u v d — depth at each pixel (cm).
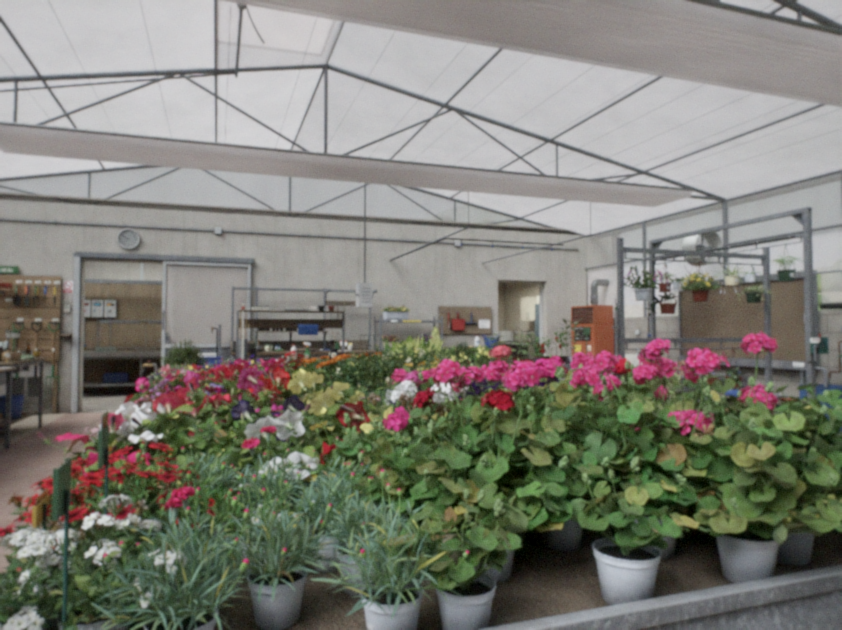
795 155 658.1
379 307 992.6
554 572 130.9
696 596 111.6
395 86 669.2
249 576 109.0
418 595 103.7
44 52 516.8
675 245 912.1
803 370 688.8
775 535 111.7
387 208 1013.6
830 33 334.4
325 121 642.2
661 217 939.9
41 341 827.5
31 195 833.6
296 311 737.9
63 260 843.7
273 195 952.1
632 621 106.0
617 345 467.1
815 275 684.5
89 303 1109.6
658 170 768.7
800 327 694.2
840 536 153.9
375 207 1006.8
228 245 917.4
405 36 566.6
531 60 567.9
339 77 675.9
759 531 117.5
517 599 117.7
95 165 851.7
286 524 107.1
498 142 710.6
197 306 895.8
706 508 125.5
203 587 91.5
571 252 1118.2
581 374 142.7
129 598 89.4
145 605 88.4
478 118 702.6
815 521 113.9
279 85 685.6
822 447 136.2
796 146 637.5
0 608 90.1
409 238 1014.1
